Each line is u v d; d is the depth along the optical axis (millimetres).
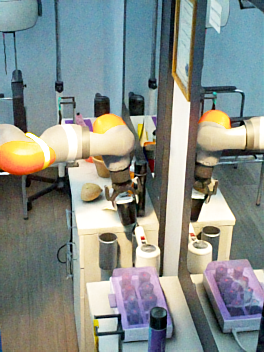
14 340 3371
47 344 3352
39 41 4541
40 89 4705
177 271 2594
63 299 3661
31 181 4798
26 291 3713
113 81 4198
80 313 2935
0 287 3737
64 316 3539
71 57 4629
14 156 2231
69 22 4510
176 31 2308
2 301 3633
